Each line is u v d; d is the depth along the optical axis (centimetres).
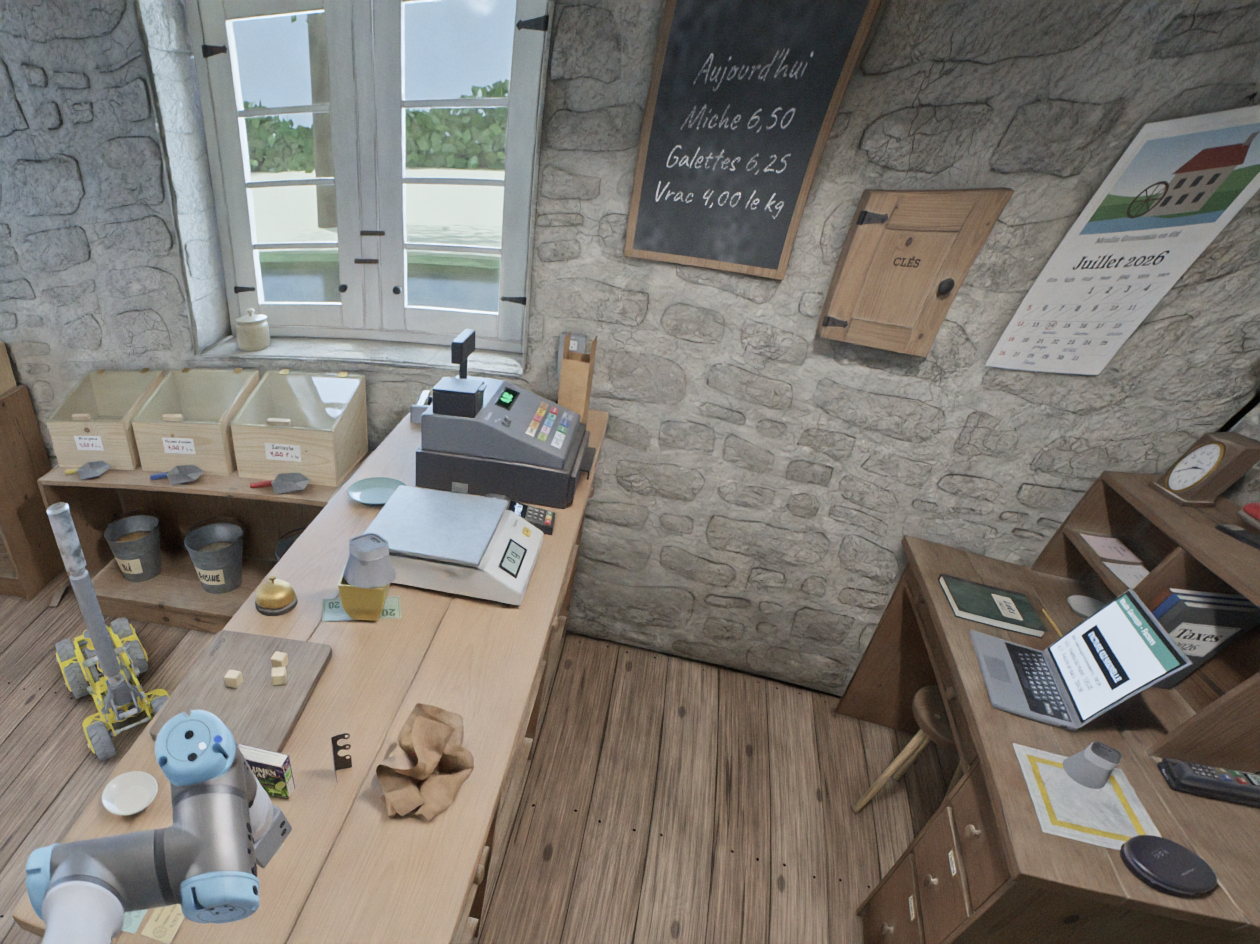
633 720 250.2
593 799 227.6
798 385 183.8
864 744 240.5
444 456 166.2
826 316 158.6
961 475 181.3
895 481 191.5
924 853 160.4
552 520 159.0
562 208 170.9
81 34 170.2
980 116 131.7
